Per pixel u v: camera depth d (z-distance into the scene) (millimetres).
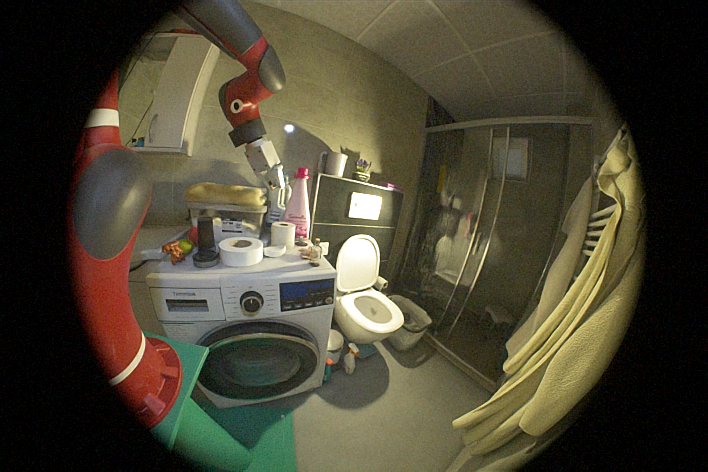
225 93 252
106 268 61
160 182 524
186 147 513
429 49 739
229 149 694
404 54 854
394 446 419
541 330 280
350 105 966
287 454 322
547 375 180
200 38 298
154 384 87
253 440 335
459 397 674
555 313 258
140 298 341
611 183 146
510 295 1322
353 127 1030
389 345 1160
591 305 158
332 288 556
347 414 591
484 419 284
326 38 702
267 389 469
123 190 79
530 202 1199
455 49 660
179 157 553
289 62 674
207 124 584
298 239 799
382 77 1004
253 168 414
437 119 1444
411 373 899
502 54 523
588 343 123
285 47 620
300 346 478
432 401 674
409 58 885
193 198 458
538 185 1113
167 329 269
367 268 1213
